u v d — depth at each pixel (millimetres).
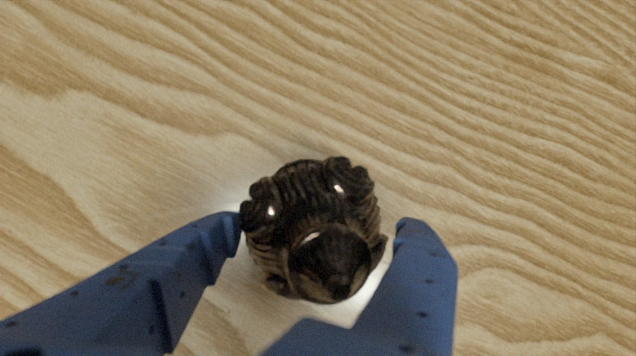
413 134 217
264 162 216
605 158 218
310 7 220
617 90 219
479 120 218
